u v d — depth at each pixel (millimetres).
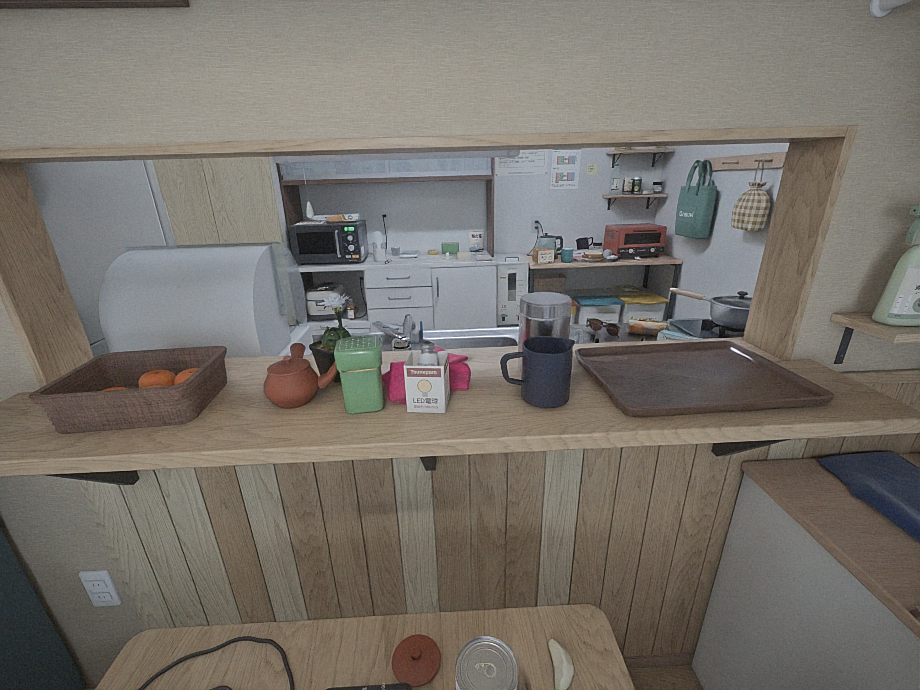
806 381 780
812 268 841
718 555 1122
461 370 889
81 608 1104
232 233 2692
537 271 3340
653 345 964
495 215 3170
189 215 2642
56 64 671
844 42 705
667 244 3072
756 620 996
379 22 669
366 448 665
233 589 1094
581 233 3246
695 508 1059
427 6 664
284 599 1115
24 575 1029
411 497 1009
